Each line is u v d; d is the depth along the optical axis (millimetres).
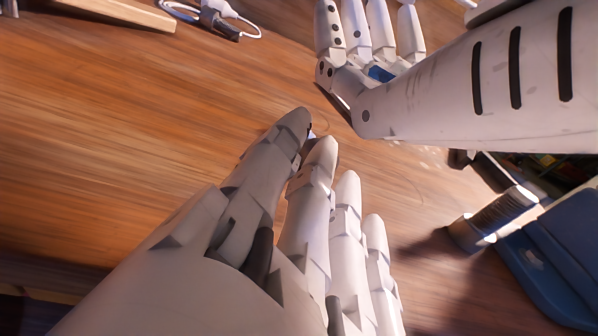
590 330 182
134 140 152
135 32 269
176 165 150
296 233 55
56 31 209
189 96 215
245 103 246
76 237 101
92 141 139
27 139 124
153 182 135
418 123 59
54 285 107
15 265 96
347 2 114
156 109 183
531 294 188
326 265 52
